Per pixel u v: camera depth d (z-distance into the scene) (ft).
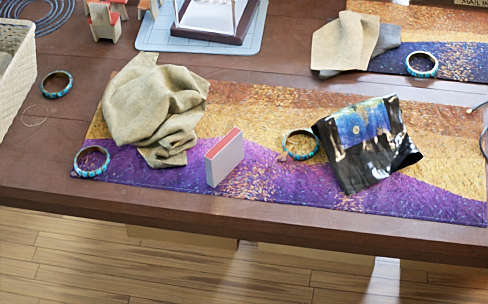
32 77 5.879
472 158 5.146
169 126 5.302
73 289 7.816
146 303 7.665
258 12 6.298
